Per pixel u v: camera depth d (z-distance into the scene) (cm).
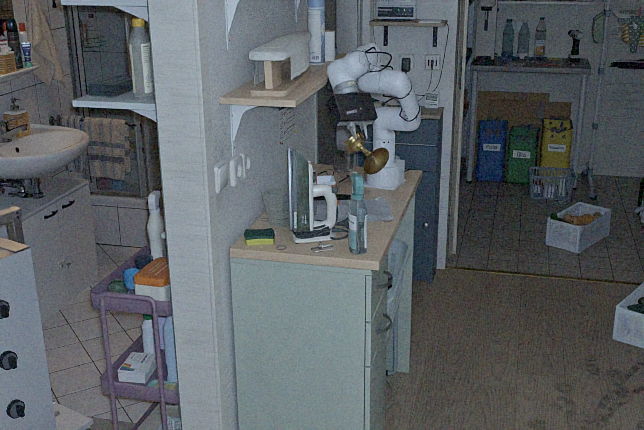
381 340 252.3
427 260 413.5
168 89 207.7
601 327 371.6
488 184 580.0
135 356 265.2
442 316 383.6
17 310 244.0
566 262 443.9
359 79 264.0
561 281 420.2
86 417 280.3
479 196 554.3
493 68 549.1
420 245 411.6
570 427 297.6
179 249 223.1
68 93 440.8
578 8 556.8
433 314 385.6
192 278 225.2
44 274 377.3
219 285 228.7
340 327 232.9
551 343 357.7
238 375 247.5
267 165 267.9
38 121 415.5
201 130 209.3
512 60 570.4
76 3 208.5
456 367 338.9
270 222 253.4
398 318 327.9
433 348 354.4
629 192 559.7
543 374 333.0
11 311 242.2
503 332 367.9
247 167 246.4
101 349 356.3
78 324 379.2
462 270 434.9
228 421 245.3
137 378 256.6
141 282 236.6
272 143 271.5
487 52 559.8
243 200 247.0
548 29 575.8
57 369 340.4
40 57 403.3
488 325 374.5
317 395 242.8
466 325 374.7
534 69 542.6
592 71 577.9
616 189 566.3
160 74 206.9
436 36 395.8
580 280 420.9
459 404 312.6
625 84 536.5
